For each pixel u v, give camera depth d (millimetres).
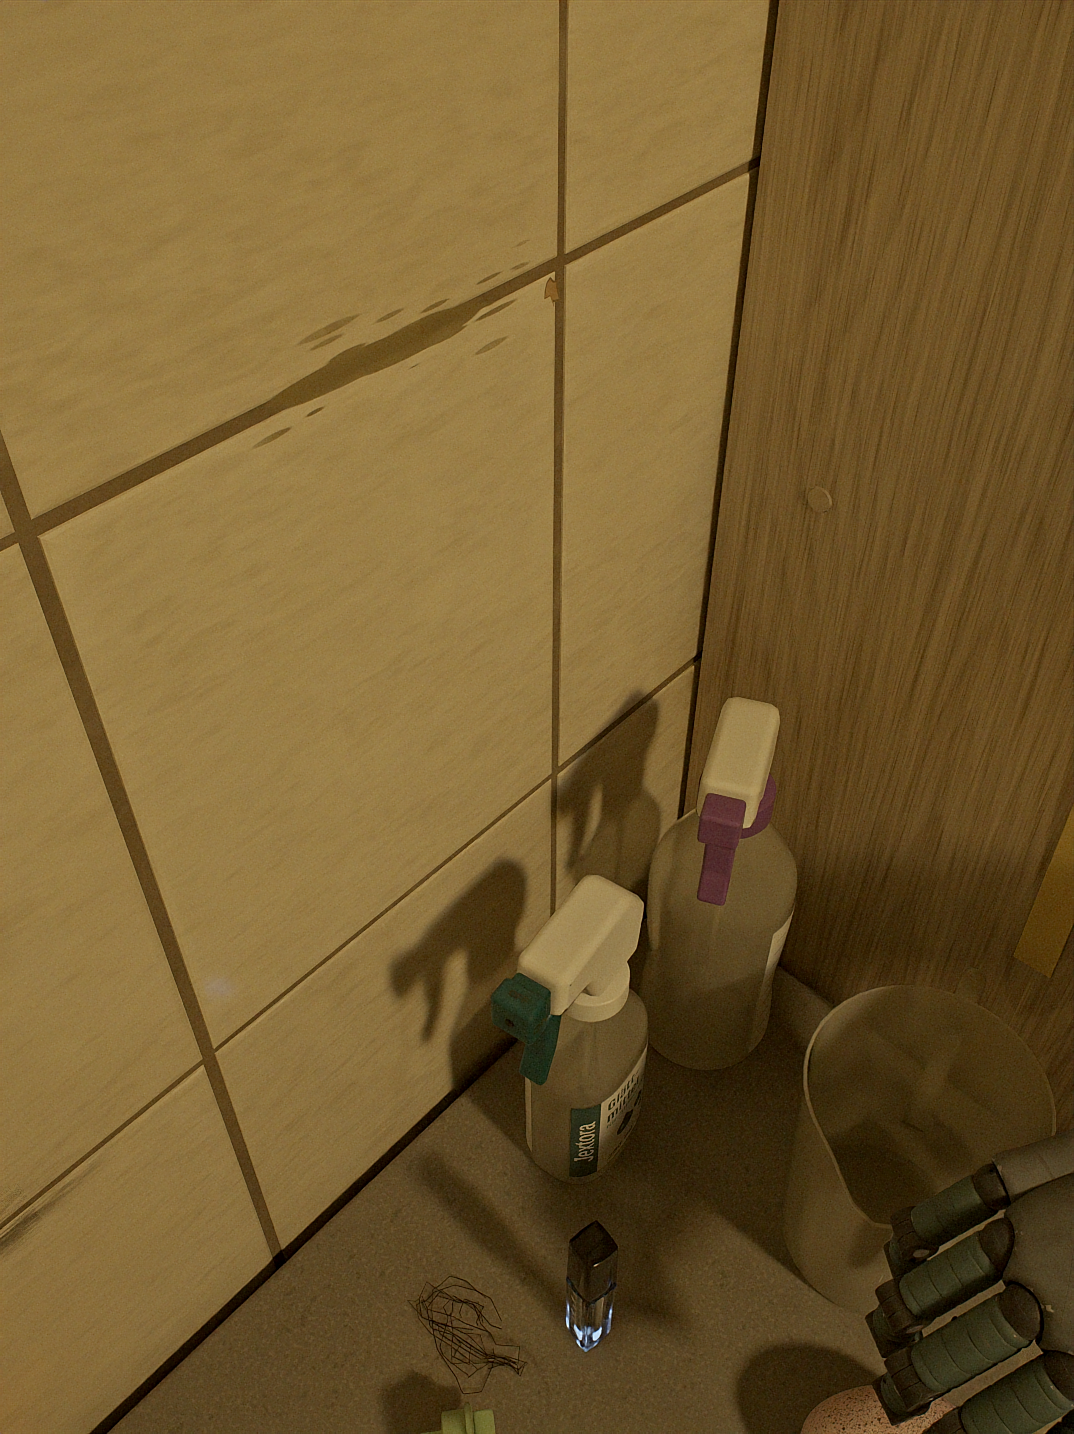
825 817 661
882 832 637
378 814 512
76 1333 531
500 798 581
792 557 580
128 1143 492
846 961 715
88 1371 553
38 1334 509
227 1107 536
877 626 567
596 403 487
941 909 638
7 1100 427
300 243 347
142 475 346
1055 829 559
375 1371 590
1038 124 408
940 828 608
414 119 355
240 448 366
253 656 412
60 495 329
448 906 594
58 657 354
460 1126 675
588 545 533
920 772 597
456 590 478
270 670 421
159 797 411
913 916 655
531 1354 595
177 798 417
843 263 482
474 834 580
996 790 571
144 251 313
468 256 397
